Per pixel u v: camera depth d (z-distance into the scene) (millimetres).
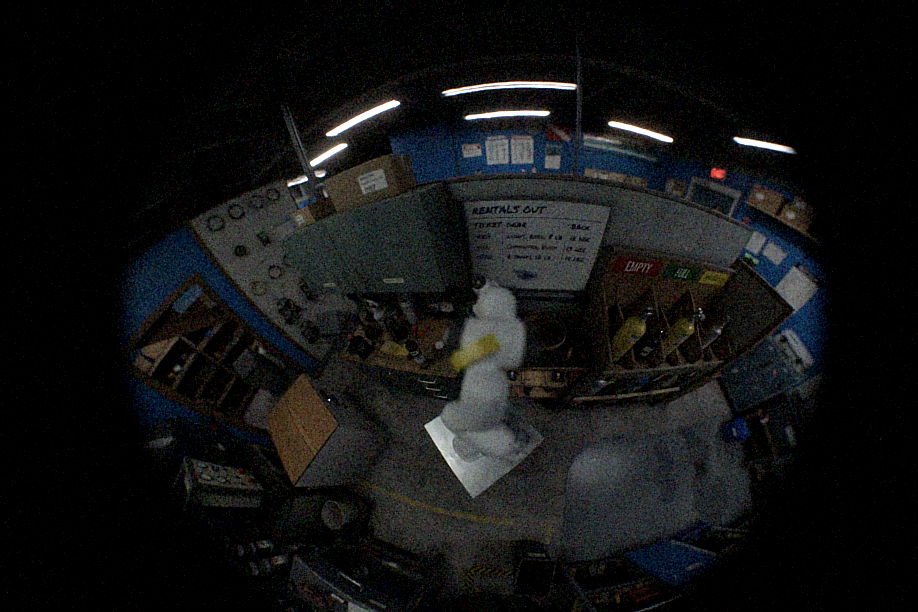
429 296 1225
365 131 1954
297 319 1742
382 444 1370
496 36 430
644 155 1887
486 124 2212
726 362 554
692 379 837
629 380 925
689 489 557
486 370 339
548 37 376
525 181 621
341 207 547
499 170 2873
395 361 1110
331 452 854
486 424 351
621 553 431
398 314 1392
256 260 1155
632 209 580
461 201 715
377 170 461
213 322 780
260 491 396
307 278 840
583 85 1179
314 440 804
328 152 2078
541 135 2233
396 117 2326
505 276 999
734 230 387
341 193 505
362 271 747
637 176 2236
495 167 2839
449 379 1117
